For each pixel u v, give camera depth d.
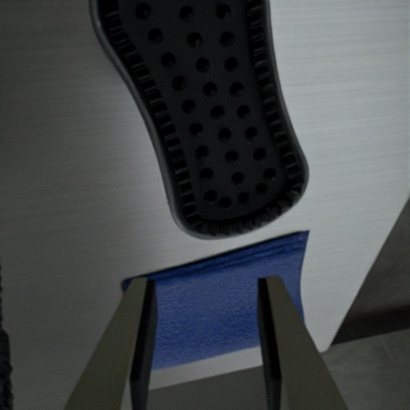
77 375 0.557
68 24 0.282
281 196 0.299
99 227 0.402
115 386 0.096
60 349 0.511
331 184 0.440
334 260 0.528
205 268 0.468
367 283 2.600
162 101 0.270
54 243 0.402
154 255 0.445
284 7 0.309
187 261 0.463
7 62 0.288
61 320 0.477
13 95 0.303
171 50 0.265
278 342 0.106
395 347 2.798
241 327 0.537
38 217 0.378
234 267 0.476
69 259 0.419
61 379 0.554
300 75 0.349
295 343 0.106
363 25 0.333
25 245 0.395
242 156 0.289
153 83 0.263
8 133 0.321
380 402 2.599
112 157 0.356
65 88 0.309
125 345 0.106
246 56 0.272
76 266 0.428
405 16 0.337
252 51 0.269
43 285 0.434
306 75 0.350
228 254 0.468
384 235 0.520
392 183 0.462
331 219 0.476
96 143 0.344
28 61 0.291
